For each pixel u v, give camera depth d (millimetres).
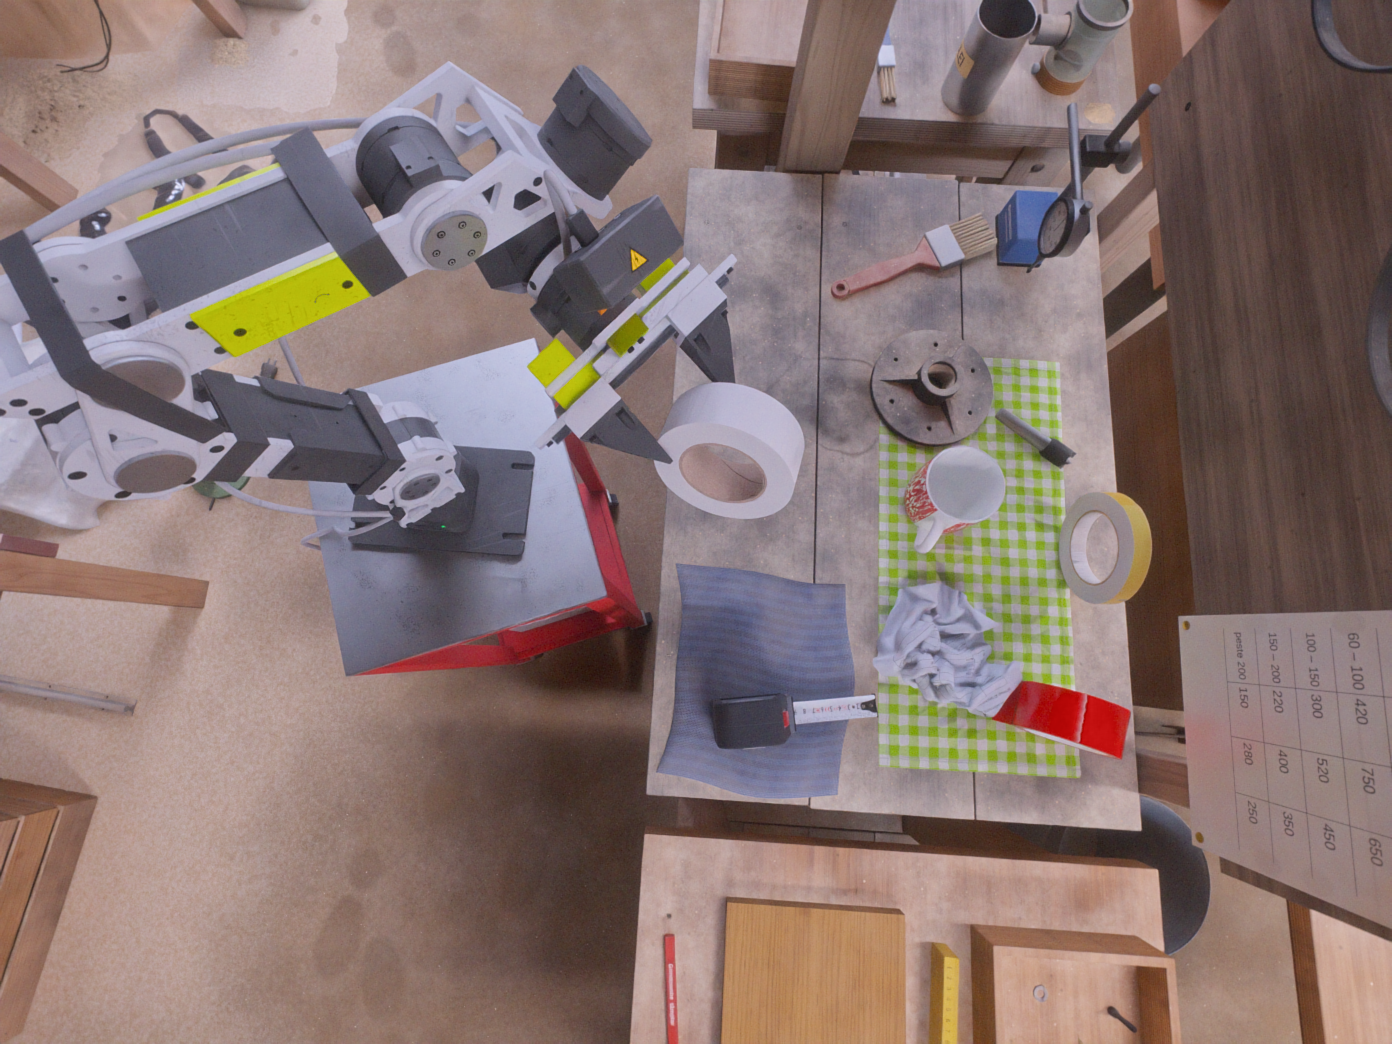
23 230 311
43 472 1519
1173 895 1247
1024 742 687
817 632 711
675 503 741
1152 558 885
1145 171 732
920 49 875
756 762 684
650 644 1546
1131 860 739
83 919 1432
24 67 1878
